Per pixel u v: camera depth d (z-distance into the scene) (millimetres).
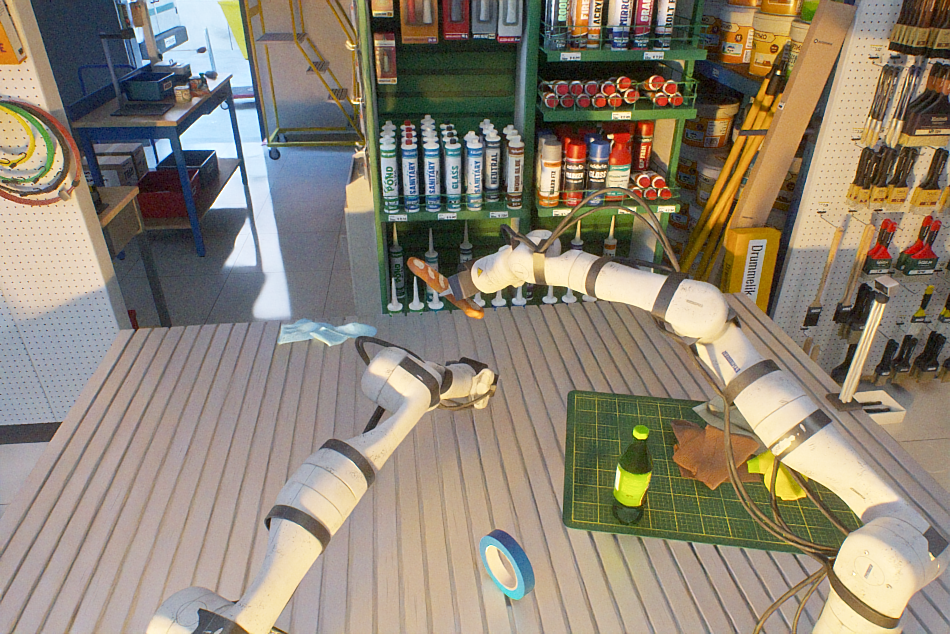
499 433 1509
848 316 2627
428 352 1797
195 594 748
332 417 1553
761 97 2585
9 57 1851
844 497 918
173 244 4268
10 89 1950
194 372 1705
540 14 1966
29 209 2136
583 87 2043
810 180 2388
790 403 927
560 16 1867
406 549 1222
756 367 980
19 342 2375
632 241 2692
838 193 2424
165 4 9040
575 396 1628
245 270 3953
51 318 2340
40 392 2491
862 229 2514
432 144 2032
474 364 1479
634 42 1935
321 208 4848
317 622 1092
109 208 2447
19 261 2221
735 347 1037
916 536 826
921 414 2816
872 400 2885
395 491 1350
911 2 2032
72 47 5595
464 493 1362
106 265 2316
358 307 3132
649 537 1251
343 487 849
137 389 1654
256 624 738
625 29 1905
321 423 1533
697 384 1691
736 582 1173
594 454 1447
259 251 4189
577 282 1133
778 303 2644
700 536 1251
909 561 802
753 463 1396
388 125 2214
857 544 842
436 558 1205
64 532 1264
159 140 6362
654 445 1474
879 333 2786
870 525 856
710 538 1247
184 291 3716
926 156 2386
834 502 1329
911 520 847
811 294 2644
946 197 2356
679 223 3903
